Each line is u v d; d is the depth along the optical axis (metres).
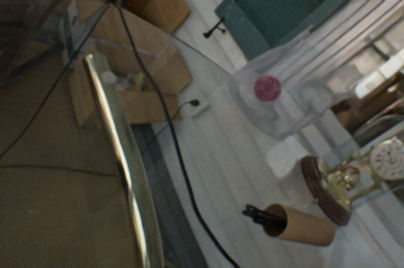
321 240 0.342
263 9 0.987
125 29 0.394
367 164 0.471
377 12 0.798
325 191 0.481
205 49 1.210
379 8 0.796
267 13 0.973
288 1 0.926
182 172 0.284
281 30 0.926
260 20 0.984
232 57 1.103
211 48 1.194
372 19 0.806
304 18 0.879
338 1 0.808
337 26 0.847
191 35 1.276
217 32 1.179
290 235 0.303
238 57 1.088
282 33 0.924
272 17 0.954
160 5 1.447
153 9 1.473
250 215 0.306
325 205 0.471
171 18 1.364
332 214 0.467
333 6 0.816
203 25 1.253
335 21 0.848
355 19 0.825
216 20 1.200
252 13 1.016
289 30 0.918
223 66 1.134
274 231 0.331
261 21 0.980
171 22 1.358
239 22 1.039
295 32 0.882
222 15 1.101
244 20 1.025
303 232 0.315
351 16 0.836
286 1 0.934
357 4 0.810
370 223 0.705
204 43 1.222
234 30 1.048
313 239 0.331
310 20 0.856
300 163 0.554
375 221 0.699
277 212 0.346
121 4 1.325
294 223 0.305
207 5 1.252
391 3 0.774
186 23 1.315
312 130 0.858
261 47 0.957
